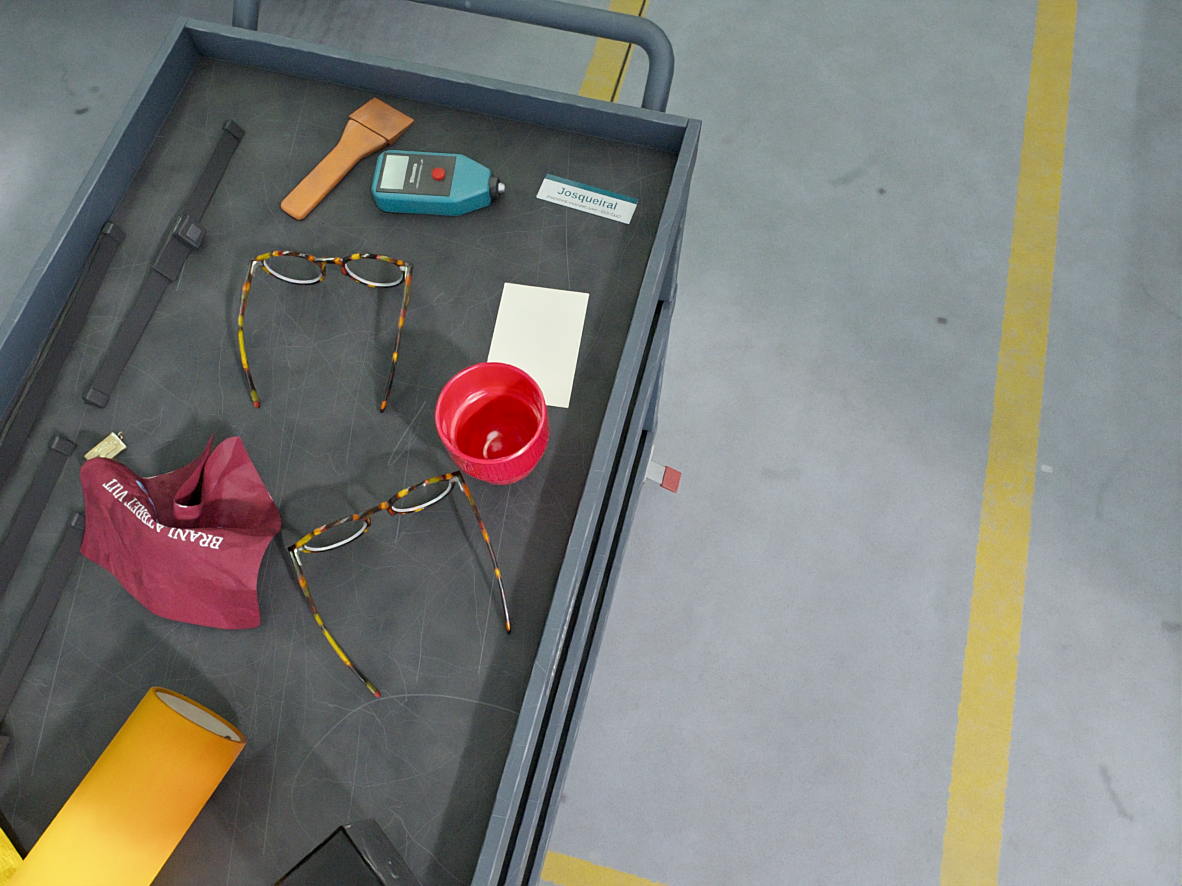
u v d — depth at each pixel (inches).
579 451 27.23
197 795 22.01
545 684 23.44
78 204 29.21
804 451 63.18
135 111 30.63
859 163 72.25
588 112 30.61
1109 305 67.14
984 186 71.26
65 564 25.90
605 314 28.96
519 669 24.87
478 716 24.42
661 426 64.04
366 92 32.49
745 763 55.62
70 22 79.12
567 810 54.77
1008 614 58.77
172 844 21.96
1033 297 67.48
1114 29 77.09
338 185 30.99
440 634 25.25
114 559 25.56
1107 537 60.58
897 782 55.09
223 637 25.31
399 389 28.08
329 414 27.80
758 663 57.85
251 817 23.56
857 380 65.15
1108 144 72.61
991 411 64.10
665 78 30.85
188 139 31.82
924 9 78.22
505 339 28.64
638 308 27.47
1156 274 68.07
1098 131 73.10
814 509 61.60
